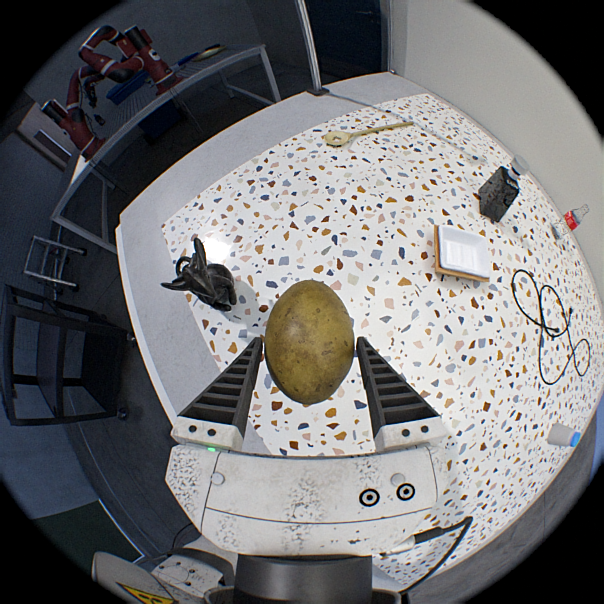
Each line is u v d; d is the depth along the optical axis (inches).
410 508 2.01
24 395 39.78
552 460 7.03
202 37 50.99
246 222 18.66
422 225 15.81
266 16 45.29
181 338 17.52
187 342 17.33
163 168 69.84
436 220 15.67
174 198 21.54
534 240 13.16
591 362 7.86
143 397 50.18
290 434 14.34
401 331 14.55
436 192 16.17
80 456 50.90
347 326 6.26
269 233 17.98
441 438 3.34
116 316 57.96
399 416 4.14
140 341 18.50
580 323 9.73
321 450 13.69
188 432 3.65
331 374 5.67
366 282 15.73
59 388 26.88
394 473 2.61
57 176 113.97
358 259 16.19
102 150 31.33
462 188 15.77
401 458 2.82
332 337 5.73
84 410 54.31
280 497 2.45
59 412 25.53
